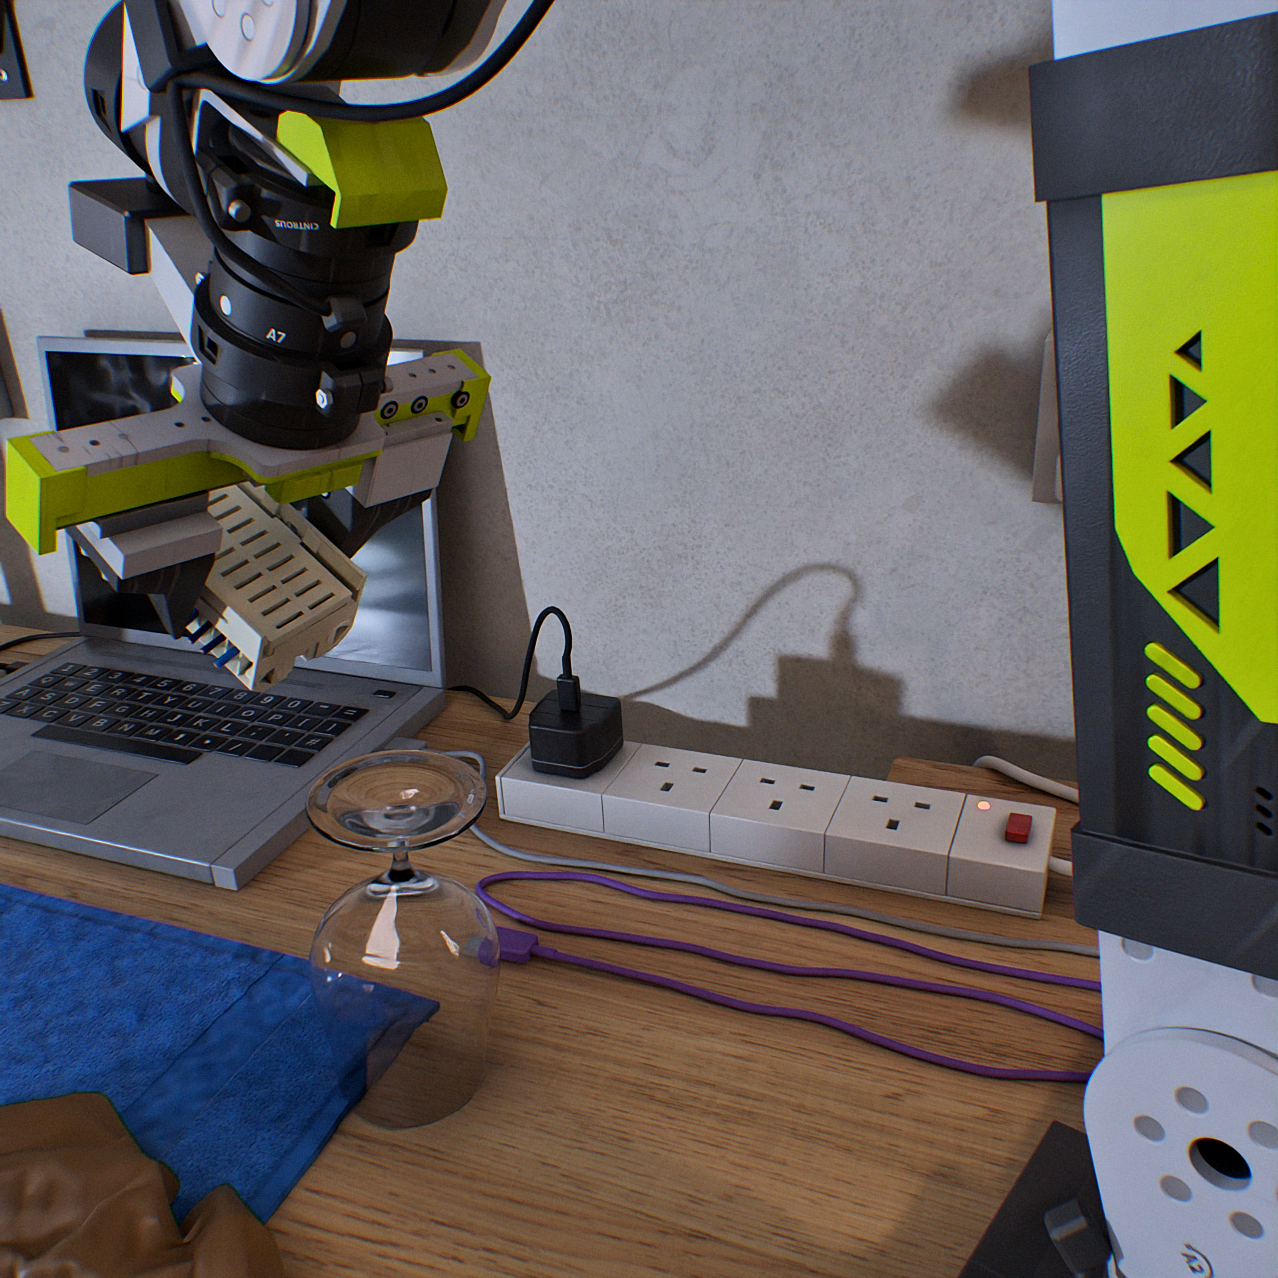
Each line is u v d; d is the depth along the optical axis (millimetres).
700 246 708
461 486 834
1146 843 236
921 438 705
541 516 820
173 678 871
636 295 734
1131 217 198
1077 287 209
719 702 827
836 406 716
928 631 750
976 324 669
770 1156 480
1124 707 229
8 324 926
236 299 394
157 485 418
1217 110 183
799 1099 506
